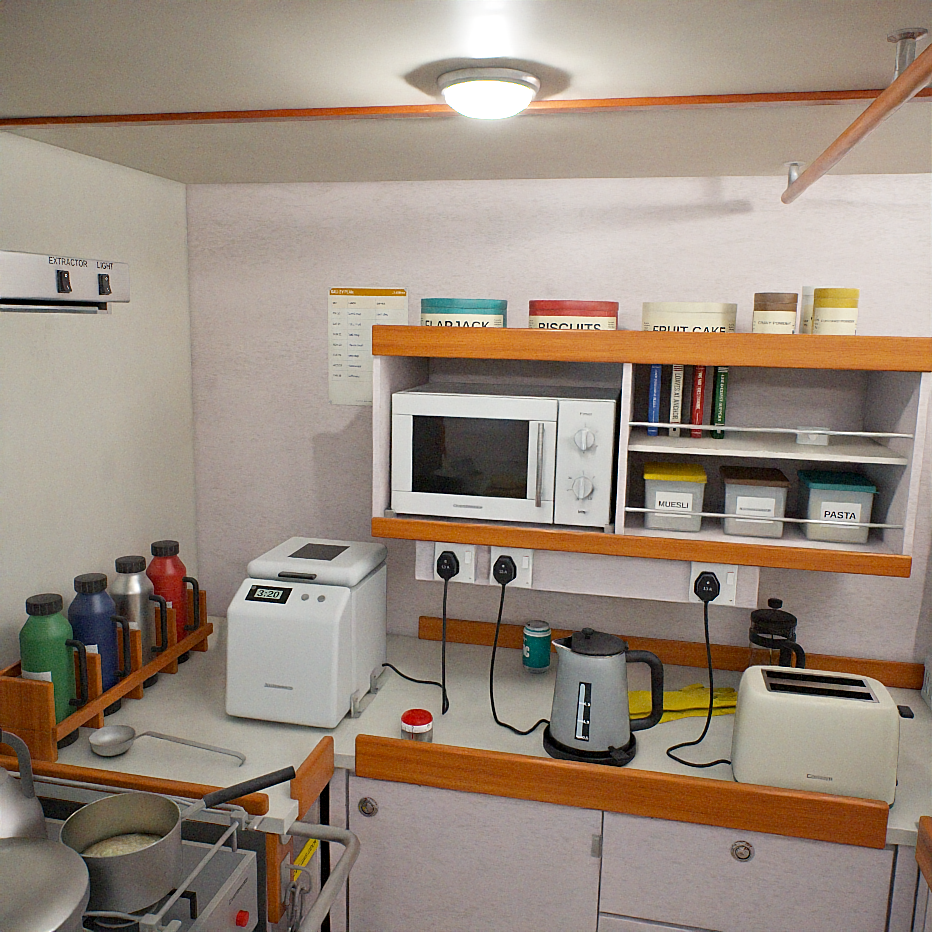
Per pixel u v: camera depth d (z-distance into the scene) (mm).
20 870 982
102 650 1766
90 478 1907
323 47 1060
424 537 1789
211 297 2253
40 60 1140
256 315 2234
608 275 2026
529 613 2200
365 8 922
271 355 2242
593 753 1623
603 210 2006
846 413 1961
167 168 1983
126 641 1774
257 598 1771
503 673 2049
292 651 1730
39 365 1729
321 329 2201
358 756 1646
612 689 1621
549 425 1746
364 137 1593
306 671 1727
